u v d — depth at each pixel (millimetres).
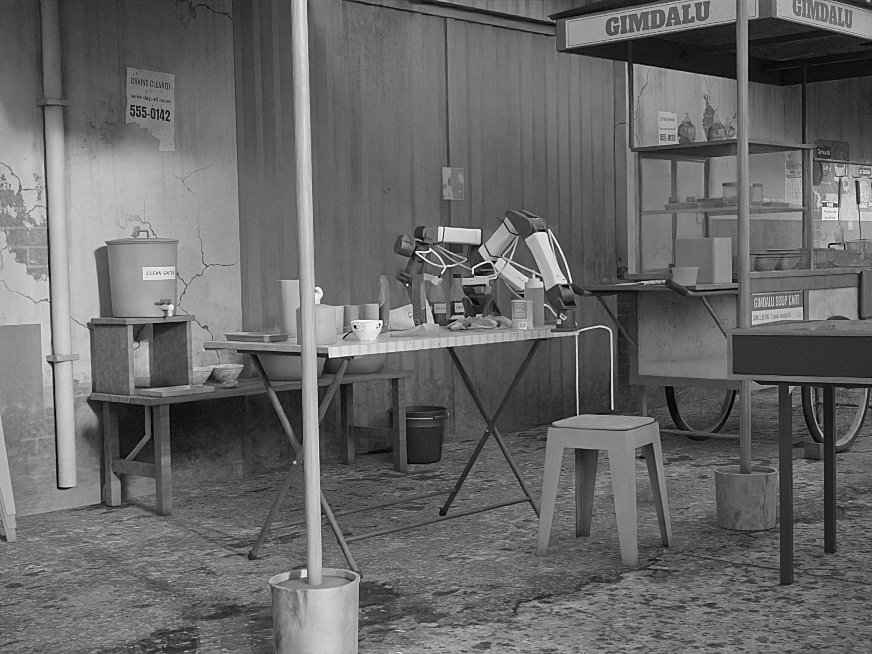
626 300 8157
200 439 5802
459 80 7095
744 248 4662
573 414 7879
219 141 5849
